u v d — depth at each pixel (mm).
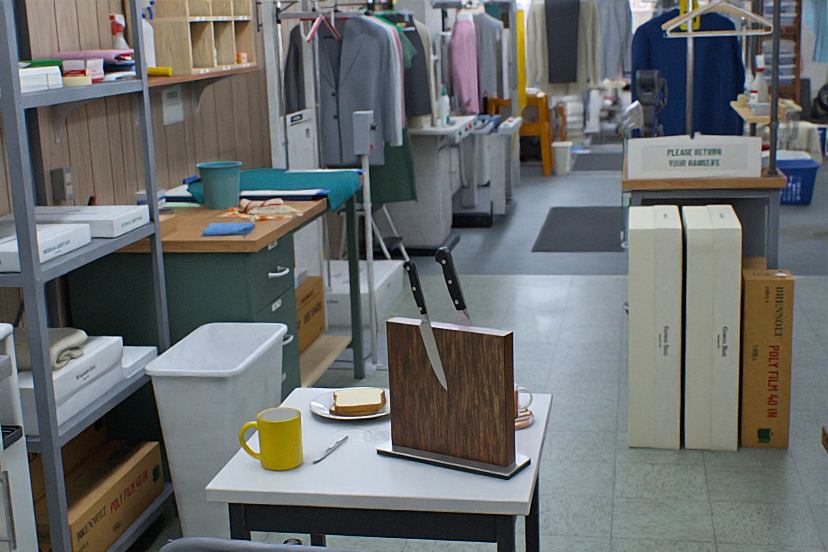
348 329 5984
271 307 3847
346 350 5580
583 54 8208
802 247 7561
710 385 4098
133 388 3376
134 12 3420
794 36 12392
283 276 3977
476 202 9039
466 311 2104
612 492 3819
